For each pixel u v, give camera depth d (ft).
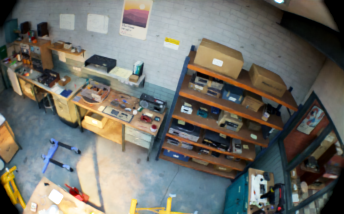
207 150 8.652
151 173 8.906
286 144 8.541
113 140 9.298
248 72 6.389
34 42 7.718
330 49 2.133
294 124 7.033
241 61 5.196
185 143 8.672
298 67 5.793
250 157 7.795
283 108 7.246
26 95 10.535
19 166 6.326
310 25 2.933
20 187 5.445
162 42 7.043
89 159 8.543
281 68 6.142
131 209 6.753
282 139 7.820
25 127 8.439
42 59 8.209
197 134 7.828
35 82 8.177
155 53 7.450
